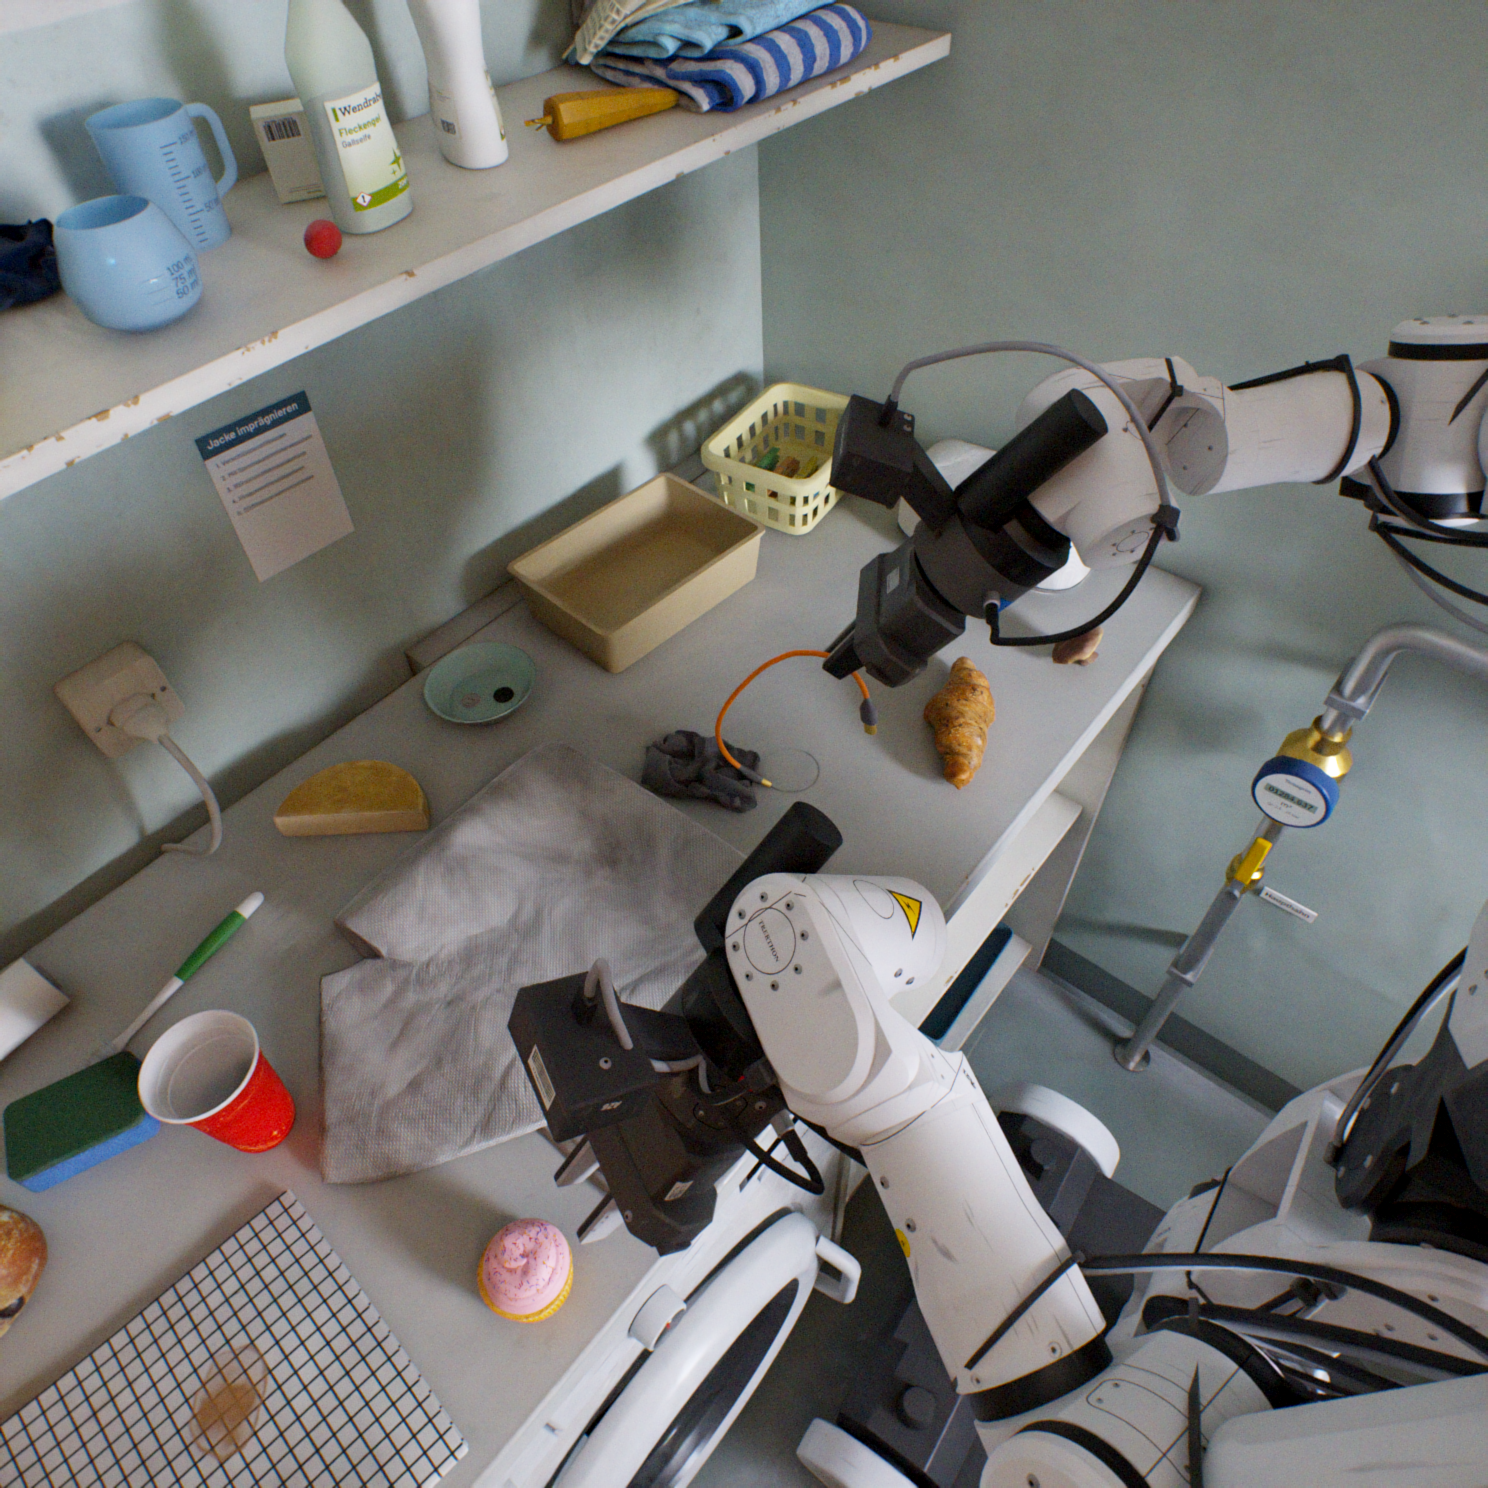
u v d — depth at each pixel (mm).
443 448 1003
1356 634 1024
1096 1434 358
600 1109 444
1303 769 1053
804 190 1139
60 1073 779
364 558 992
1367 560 971
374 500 969
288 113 662
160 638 863
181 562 845
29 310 604
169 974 835
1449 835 1091
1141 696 1249
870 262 1140
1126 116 873
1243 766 1224
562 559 1115
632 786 879
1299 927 1322
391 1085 753
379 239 649
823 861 531
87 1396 626
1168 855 1405
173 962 842
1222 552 1069
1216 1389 387
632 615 1007
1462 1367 354
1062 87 893
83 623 804
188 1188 717
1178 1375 391
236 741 975
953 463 1127
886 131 1030
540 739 994
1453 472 648
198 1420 613
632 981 793
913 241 1087
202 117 699
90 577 791
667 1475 1085
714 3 784
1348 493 716
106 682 808
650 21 791
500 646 1051
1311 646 1066
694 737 968
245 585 903
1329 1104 730
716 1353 859
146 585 831
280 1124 723
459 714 1017
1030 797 921
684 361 1223
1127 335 994
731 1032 502
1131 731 1311
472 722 978
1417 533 681
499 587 1155
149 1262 684
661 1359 836
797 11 808
